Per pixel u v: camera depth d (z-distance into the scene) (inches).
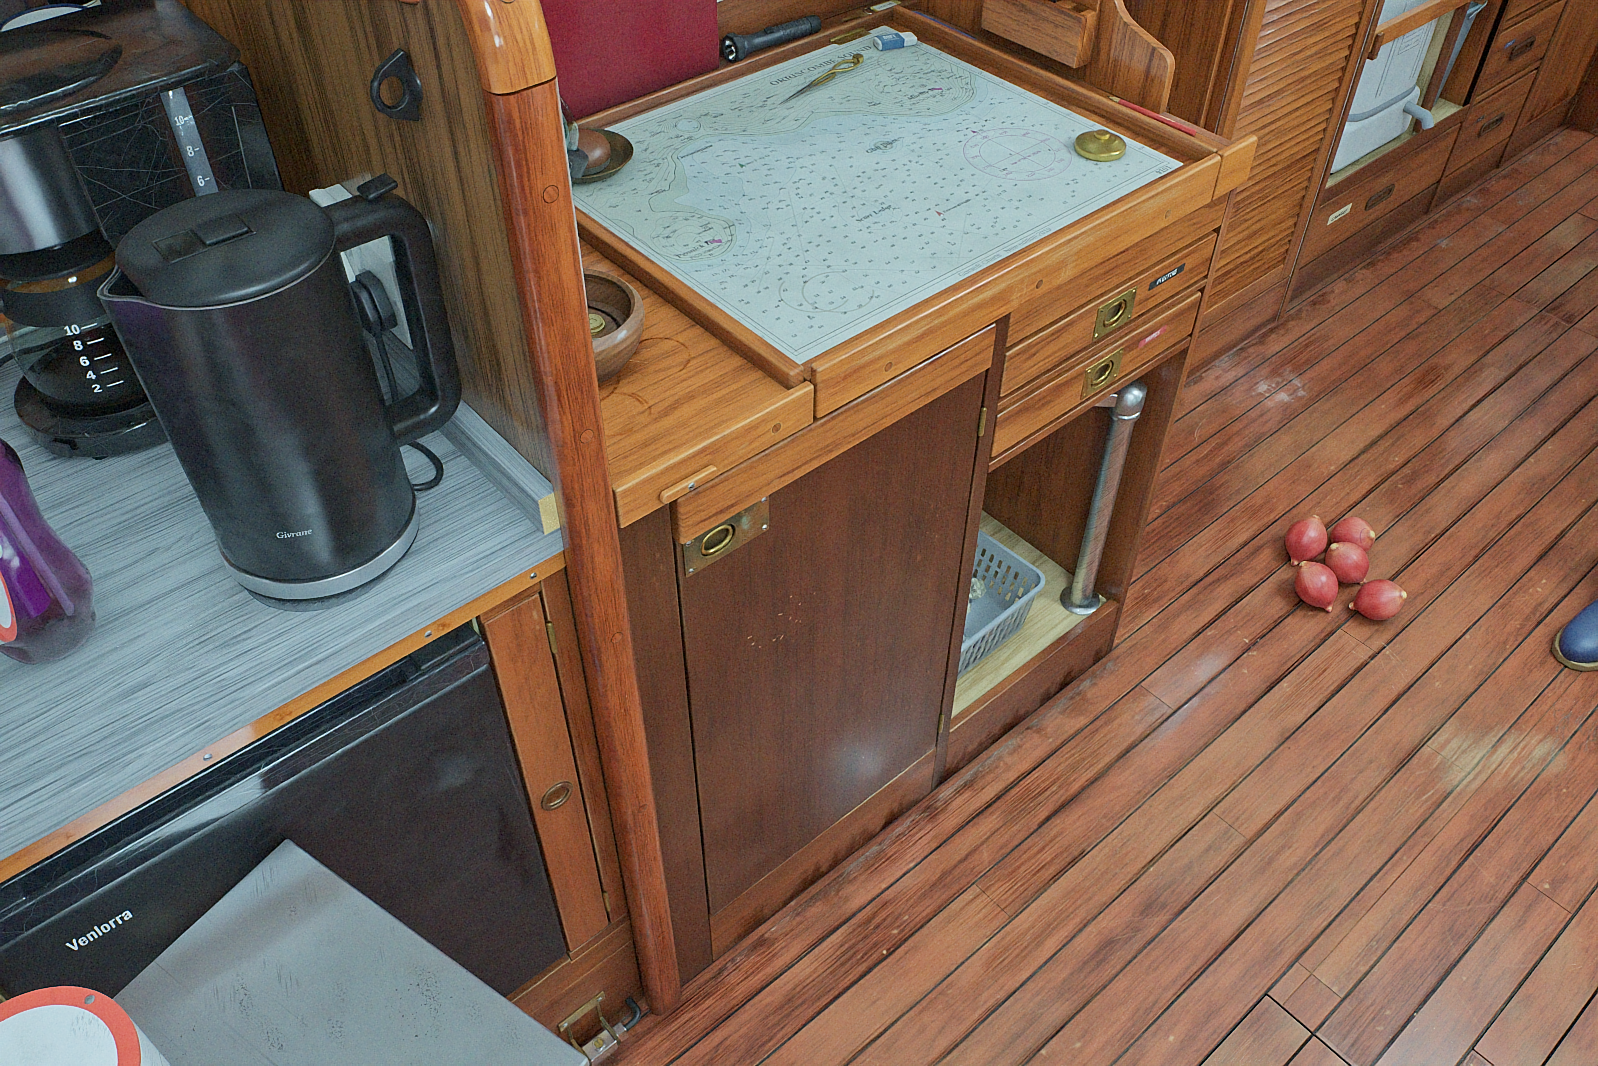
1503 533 91.72
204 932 37.49
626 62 59.81
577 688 47.69
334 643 37.81
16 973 36.54
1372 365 105.97
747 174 56.19
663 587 46.49
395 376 45.85
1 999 37.04
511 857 50.57
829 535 52.20
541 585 43.18
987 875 71.80
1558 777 76.53
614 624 44.73
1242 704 80.51
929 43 66.15
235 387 33.40
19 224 37.69
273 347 33.09
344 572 38.49
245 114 39.96
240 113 39.84
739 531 47.64
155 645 37.72
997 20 63.64
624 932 60.99
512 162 31.69
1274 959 68.16
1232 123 86.23
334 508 36.97
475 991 36.26
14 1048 26.61
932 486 55.69
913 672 64.85
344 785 41.65
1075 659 79.84
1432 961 68.04
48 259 40.48
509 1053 34.98
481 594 40.66
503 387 39.92
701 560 47.03
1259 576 88.52
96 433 42.80
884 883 71.43
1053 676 78.85
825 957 68.24
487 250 35.74
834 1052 64.53
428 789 44.70
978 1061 64.21
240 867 40.45
